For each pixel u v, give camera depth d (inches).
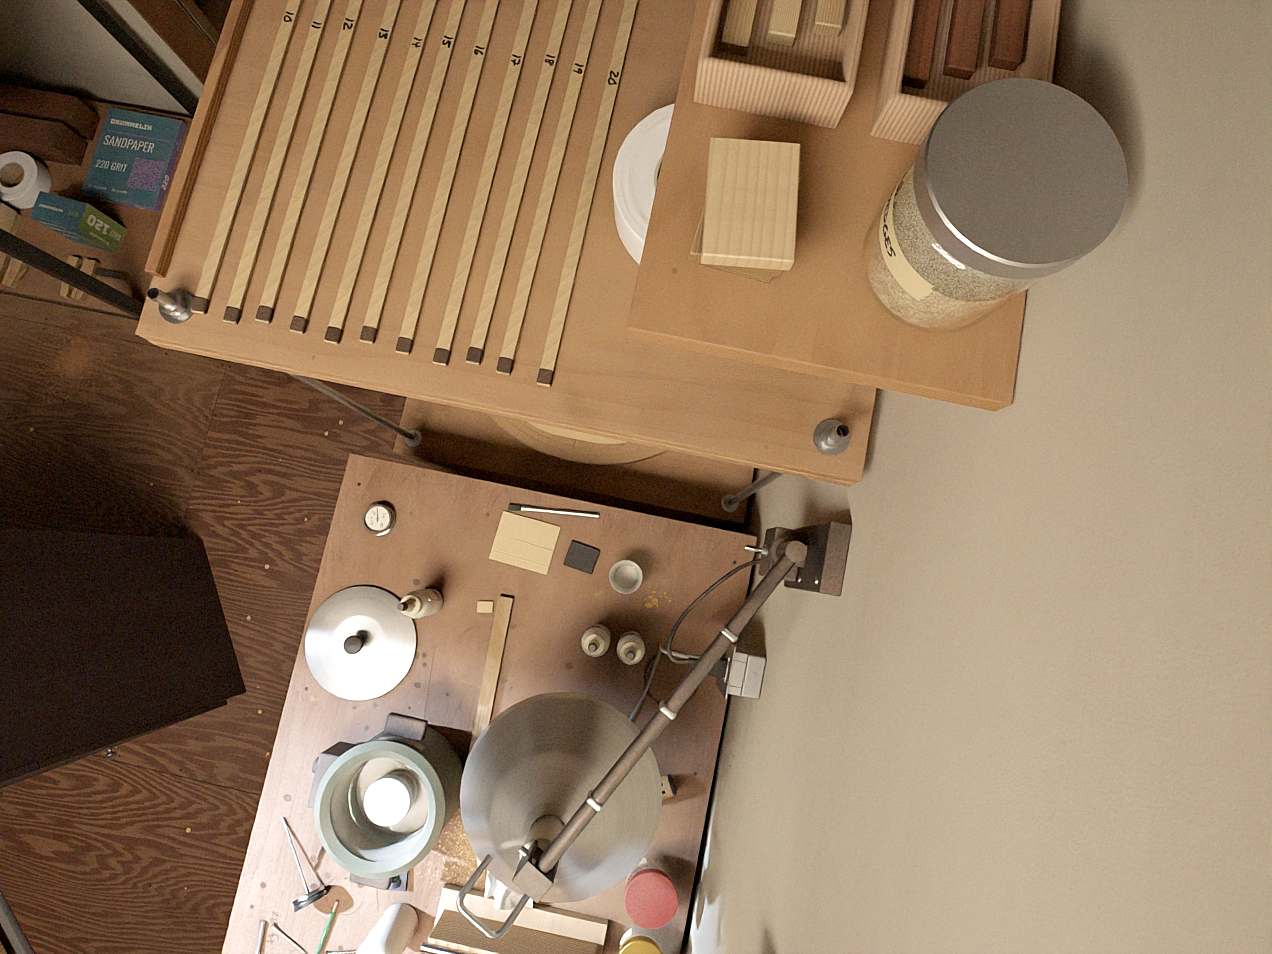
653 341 16.16
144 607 66.20
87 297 77.61
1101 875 9.96
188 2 71.24
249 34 26.66
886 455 23.48
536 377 24.77
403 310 25.12
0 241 58.73
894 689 18.80
